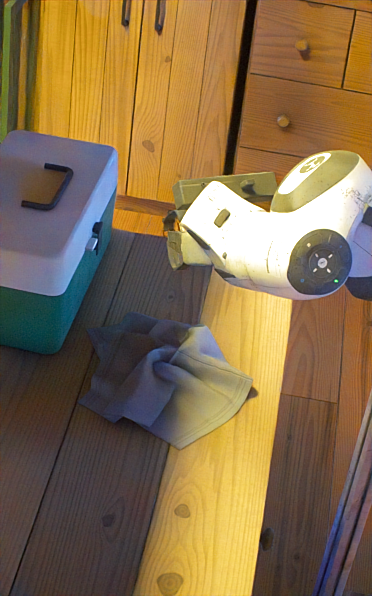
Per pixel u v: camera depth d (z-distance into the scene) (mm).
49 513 1443
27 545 1395
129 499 1479
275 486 2575
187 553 1412
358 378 2921
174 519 1458
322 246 1129
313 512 2518
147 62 3113
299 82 3041
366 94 3027
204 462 1550
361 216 1172
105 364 1687
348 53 2987
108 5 3031
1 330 1686
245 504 1492
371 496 1863
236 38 3028
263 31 2970
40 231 1643
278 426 2743
